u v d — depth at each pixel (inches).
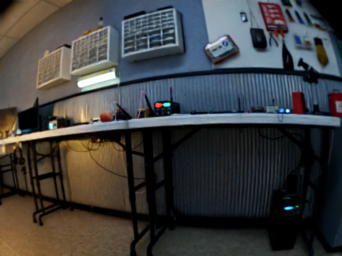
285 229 40.86
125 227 66.63
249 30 49.25
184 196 65.12
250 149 55.70
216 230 60.46
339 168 32.65
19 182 103.62
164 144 57.70
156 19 55.16
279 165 52.96
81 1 70.65
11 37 84.43
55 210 71.60
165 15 52.57
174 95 61.81
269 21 44.28
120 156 71.87
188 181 63.99
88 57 64.79
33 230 58.73
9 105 101.10
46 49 82.00
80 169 79.92
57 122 70.04
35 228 60.57
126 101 68.01
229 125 35.70
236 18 49.82
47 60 73.67
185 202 65.38
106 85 70.85
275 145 52.84
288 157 51.50
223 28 52.23
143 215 71.37
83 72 70.16
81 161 79.21
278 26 43.56
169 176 64.54
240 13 48.47
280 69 48.84
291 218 40.08
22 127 85.41
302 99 31.98
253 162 55.95
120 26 65.42
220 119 34.62
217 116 34.74
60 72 70.61
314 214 46.69
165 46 54.30
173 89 61.52
